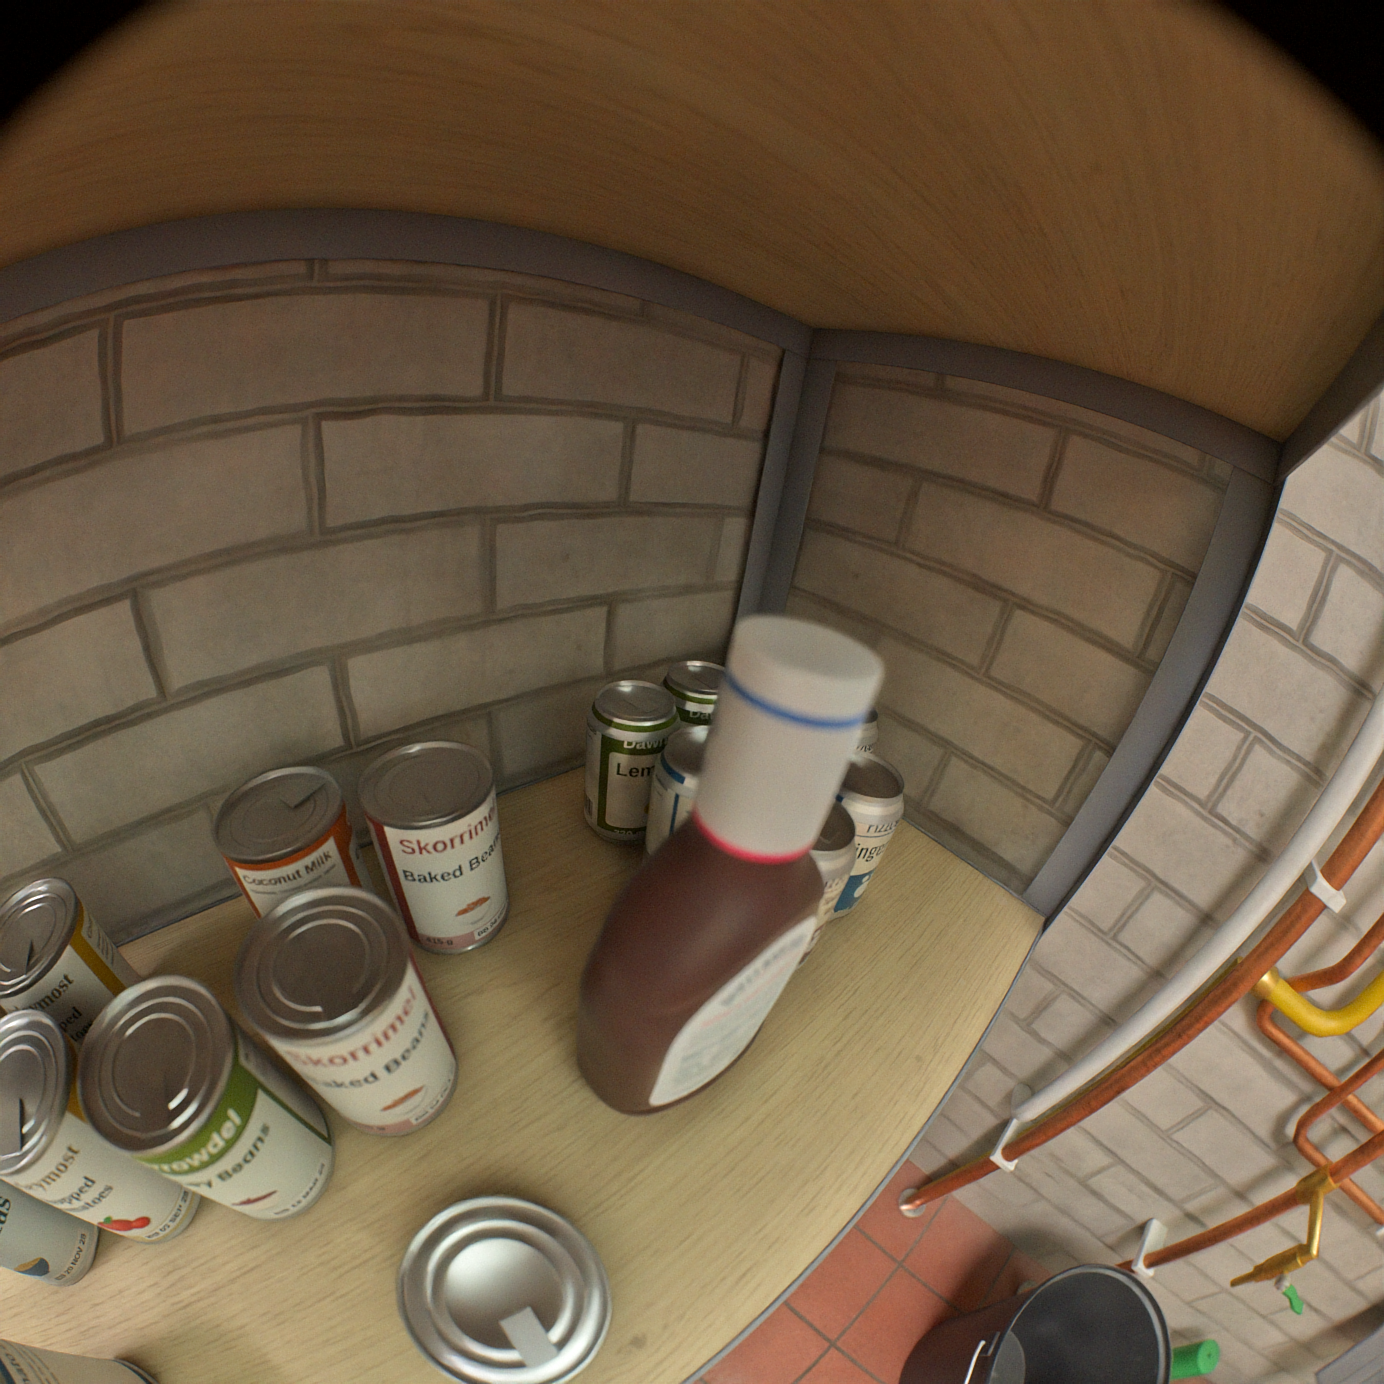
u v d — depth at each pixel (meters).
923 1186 0.621
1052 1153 0.461
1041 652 0.365
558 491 0.336
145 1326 0.078
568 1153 0.221
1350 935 0.193
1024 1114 0.412
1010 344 0.249
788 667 0.117
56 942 0.132
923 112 0.064
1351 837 0.164
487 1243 0.157
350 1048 0.156
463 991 0.284
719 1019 0.180
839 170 0.111
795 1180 0.221
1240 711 0.251
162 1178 0.125
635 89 0.074
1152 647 0.293
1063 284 0.139
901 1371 0.391
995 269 0.154
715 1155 0.229
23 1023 0.098
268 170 0.075
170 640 0.208
